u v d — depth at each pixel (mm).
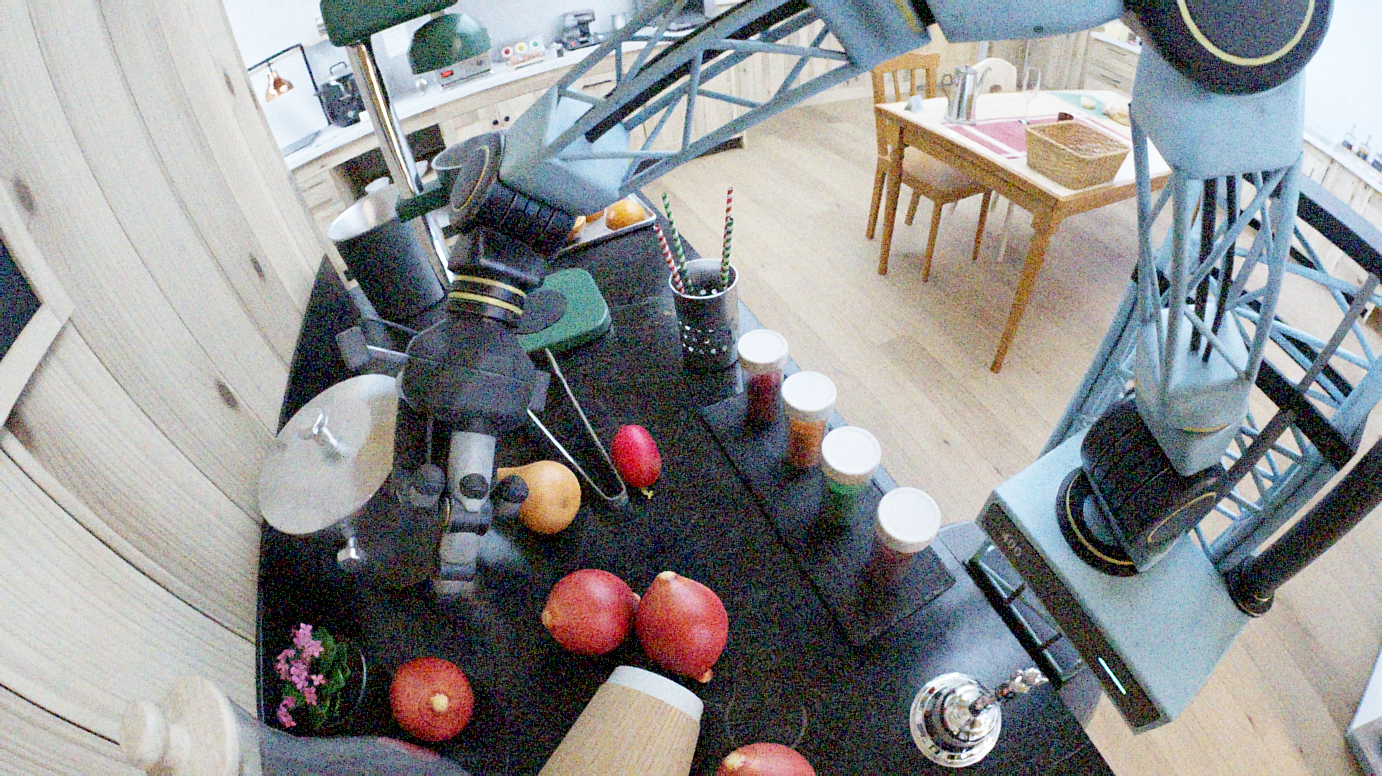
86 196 216
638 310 717
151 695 190
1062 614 517
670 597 372
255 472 432
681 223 2655
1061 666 843
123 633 188
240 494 393
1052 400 1701
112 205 253
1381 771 484
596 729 302
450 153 540
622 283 764
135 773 142
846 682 385
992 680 369
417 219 527
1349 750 647
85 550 178
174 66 342
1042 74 4276
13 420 134
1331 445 299
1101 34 3011
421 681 332
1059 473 590
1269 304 224
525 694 392
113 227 256
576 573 400
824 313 2086
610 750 288
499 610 445
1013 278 2188
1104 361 584
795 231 2524
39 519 143
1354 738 644
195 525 310
